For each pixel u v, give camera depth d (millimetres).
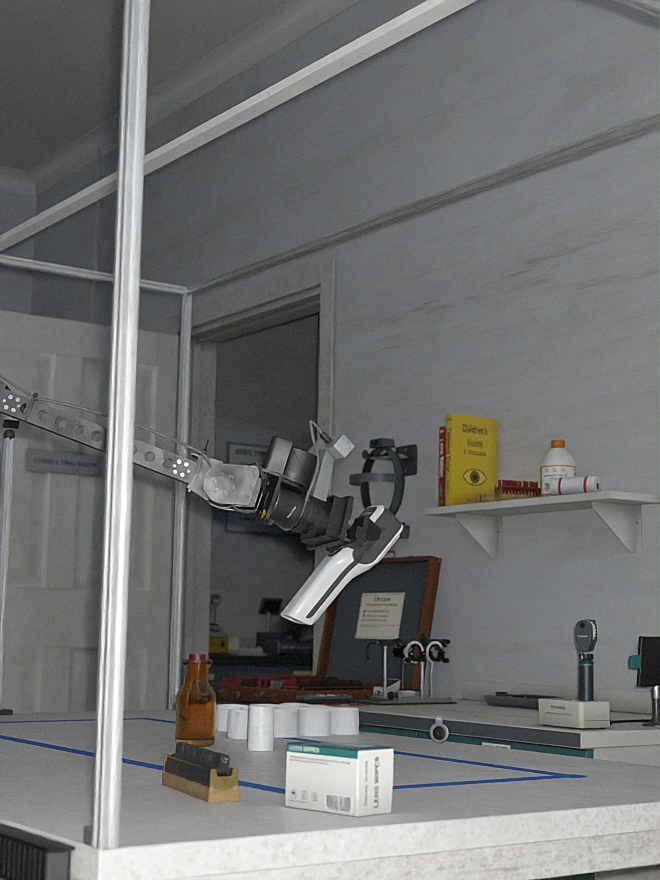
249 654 5924
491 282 3818
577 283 3541
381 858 1519
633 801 1768
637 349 3351
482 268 3854
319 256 4537
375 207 4302
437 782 1947
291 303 4667
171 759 1851
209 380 5314
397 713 3067
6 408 1996
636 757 2676
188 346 3610
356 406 4290
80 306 6063
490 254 3832
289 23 4775
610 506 3265
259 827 1483
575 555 3460
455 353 3918
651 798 1803
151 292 5512
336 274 4442
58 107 5675
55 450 4893
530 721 2876
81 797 1711
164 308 5407
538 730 2682
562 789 1887
